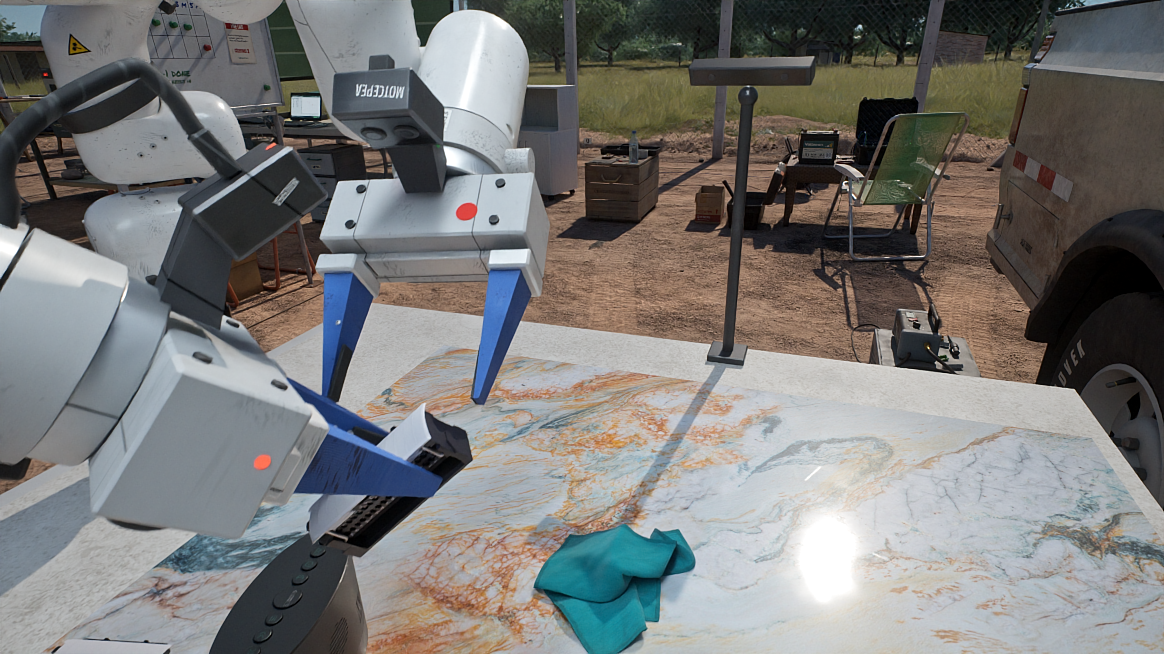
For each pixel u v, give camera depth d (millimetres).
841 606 574
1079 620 557
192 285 232
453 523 685
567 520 685
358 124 316
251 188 228
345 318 358
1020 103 2147
